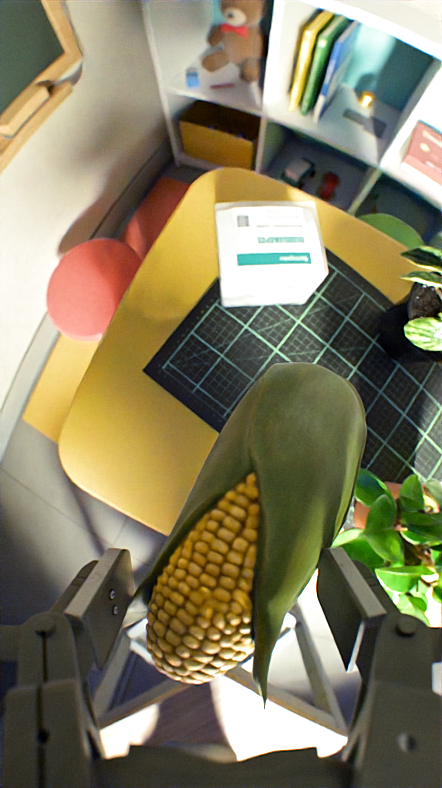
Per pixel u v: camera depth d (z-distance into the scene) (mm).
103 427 390
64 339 910
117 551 90
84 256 628
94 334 620
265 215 284
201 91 570
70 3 272
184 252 393
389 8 244
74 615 58
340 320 380
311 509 85
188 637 70
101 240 626
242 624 71
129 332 393
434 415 371
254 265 283
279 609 73
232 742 350
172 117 700
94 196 724
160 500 385
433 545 234
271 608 72
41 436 914
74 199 662
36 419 906
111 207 823
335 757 823
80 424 392
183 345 387
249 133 859
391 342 342
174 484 385
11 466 916
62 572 899
